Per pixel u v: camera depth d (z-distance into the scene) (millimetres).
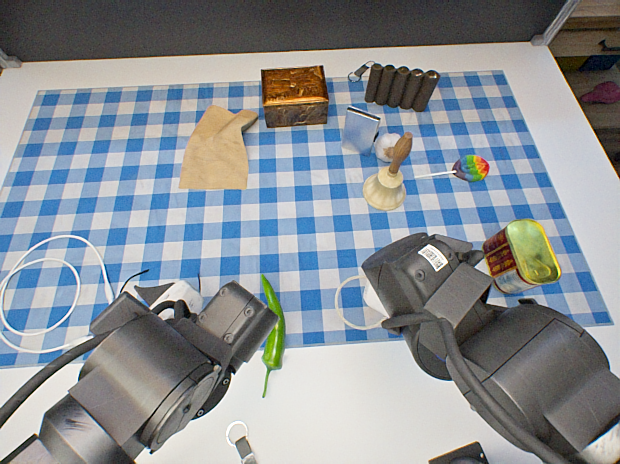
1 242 549
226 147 613
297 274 530
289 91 605
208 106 668
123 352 174
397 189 549
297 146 636
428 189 597
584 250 551
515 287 480
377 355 480
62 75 713
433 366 235
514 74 722
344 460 427
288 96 600
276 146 636
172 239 554
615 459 129
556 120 668
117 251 544
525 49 756
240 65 729
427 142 642
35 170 609
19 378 465
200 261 538
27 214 571
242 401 454
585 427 138
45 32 670
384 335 491
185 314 270
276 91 605
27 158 620
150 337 184
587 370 150
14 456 144
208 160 617
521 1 678
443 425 444
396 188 544
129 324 186
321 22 690
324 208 580
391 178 535
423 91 626
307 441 435
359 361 477
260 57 740
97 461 145
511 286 485
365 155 626
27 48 699
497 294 518
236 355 252
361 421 445
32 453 146
